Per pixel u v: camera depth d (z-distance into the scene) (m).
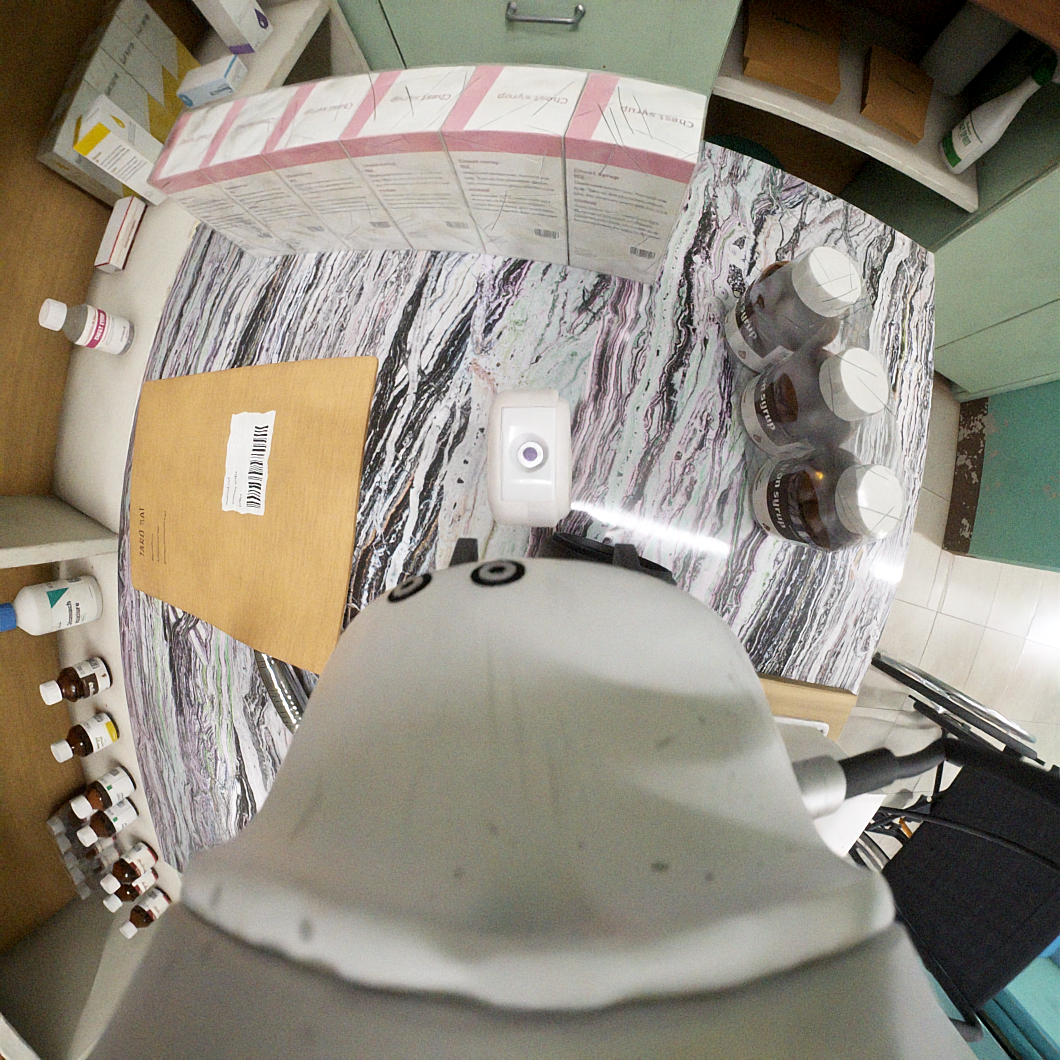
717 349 0.224
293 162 0.128
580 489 0.238
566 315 0.229
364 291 0.236
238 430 0.248
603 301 0.227
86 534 0.294
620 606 0.051
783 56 0.336
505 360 0.234
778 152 0.778
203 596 0.261
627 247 0.187
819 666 0.235
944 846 0.495
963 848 0.454
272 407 0.244
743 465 0.229
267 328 0.244
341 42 0.322
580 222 0.174
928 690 0.648
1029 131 0.247
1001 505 0.746
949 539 0.962
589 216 0.166
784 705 0.224
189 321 0.249
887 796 1.084
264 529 0.252
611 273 0.222
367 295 0.236
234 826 0.296
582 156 0.121
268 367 0.242
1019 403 0.685
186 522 0.259
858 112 0.364
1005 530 0.722
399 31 0.345
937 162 0.357
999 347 0.599
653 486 0.234
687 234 0.217
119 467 0.326
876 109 0.340
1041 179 0.251
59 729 0.368
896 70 0.321
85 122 0.175
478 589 0.053
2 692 0.283
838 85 0.334
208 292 0.245
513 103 0.110
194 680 0.278
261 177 0.137
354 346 0.240
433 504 0.245
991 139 0.274
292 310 0.241
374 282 0.235
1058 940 0.498
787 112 0.384
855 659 0.232
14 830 0.273
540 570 0.057
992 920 0.327
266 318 0.243
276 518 0.250
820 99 0.367
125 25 0.173
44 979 0.225
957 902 0.398
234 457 0.250
